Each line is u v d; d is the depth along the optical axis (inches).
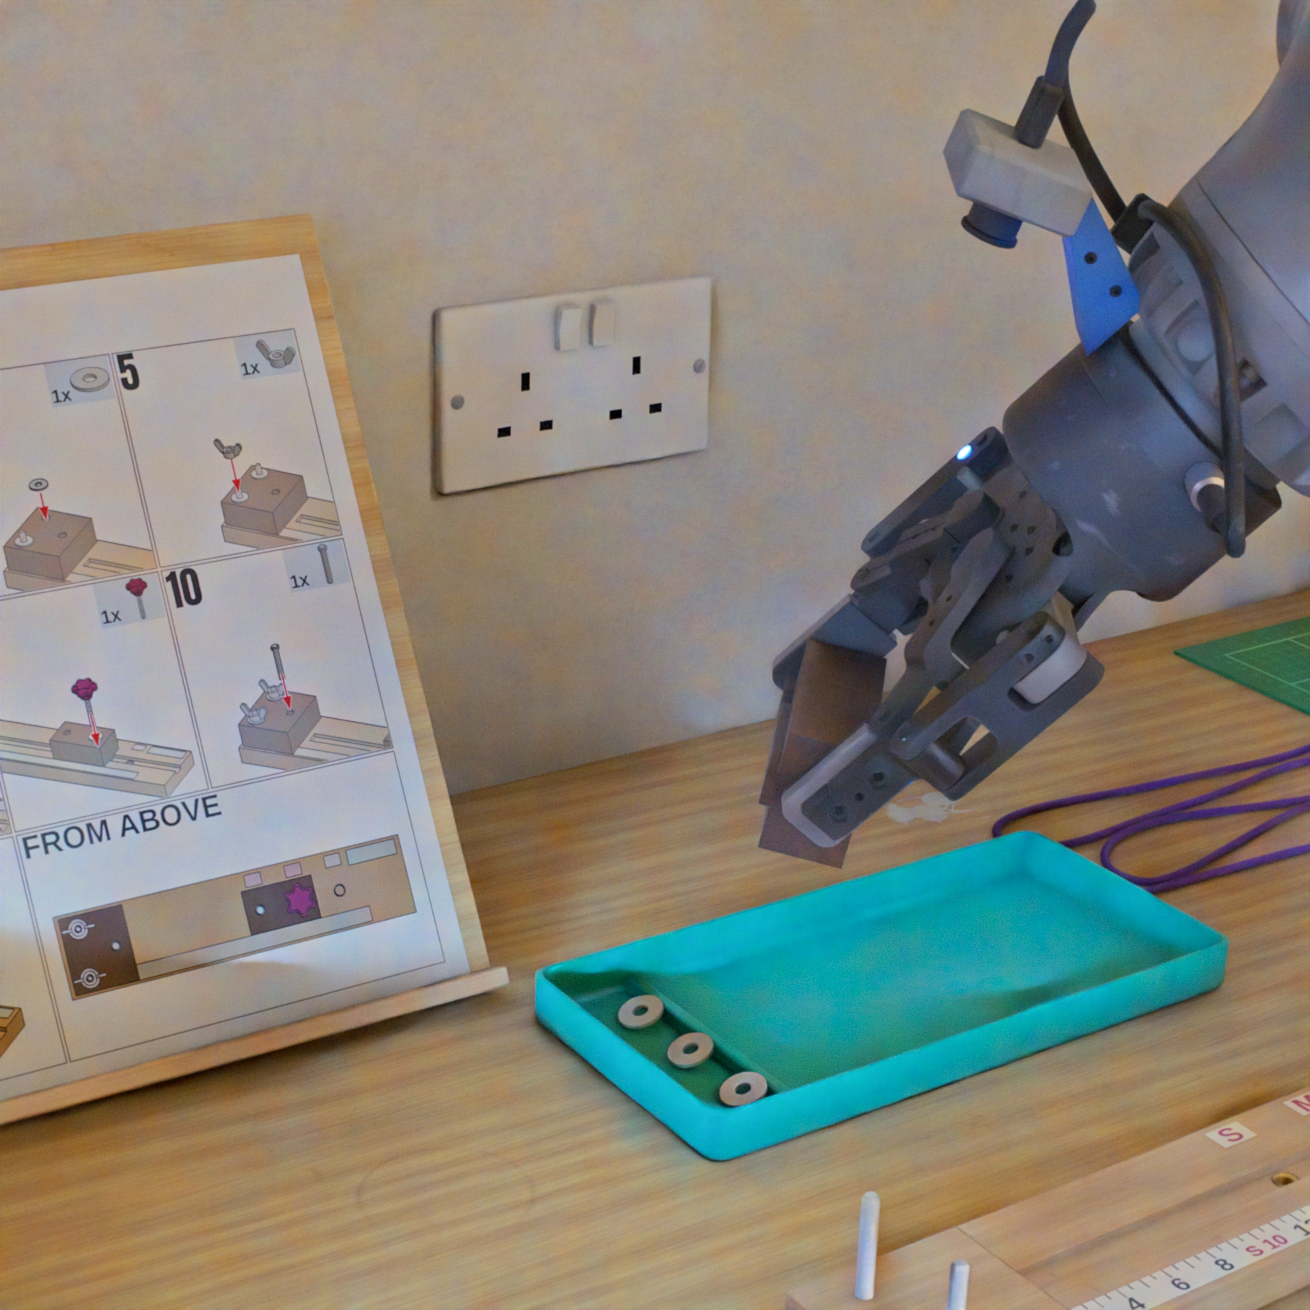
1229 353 26.46
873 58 48.52
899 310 50.82
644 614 49.67
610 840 46.20
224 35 41.13
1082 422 28.48
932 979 41.31
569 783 48.49
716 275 48.09
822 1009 40.31
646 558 49.27
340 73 42.50
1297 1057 39.32
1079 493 28.44
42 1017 37.02
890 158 49.51
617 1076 37.96
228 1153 36.15
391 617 40.94
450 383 45.21
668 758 49.70
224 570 39.62
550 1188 35.57
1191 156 53.97
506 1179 35.75
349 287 43.89
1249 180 27.29
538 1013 39.73
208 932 38.52
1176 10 52.45
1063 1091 38.30
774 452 50.19
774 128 47.77
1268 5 53.88
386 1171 35.85
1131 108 52.59
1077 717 52.09
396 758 40.56
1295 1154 35.20
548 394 46.42
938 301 51.31
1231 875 45.35
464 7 43.39
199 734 38.98
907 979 41.29
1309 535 59.93
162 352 39.69
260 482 40.16
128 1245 33.91
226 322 40.31
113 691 38.40
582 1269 33.75
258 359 40.49
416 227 44.24
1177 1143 35.40
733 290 48.42
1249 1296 32.69
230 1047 37.84
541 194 45.43
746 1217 35.00
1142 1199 34.06
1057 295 53.06
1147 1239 33.44
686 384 48.06
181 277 40.05
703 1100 37.66
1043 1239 33.15
